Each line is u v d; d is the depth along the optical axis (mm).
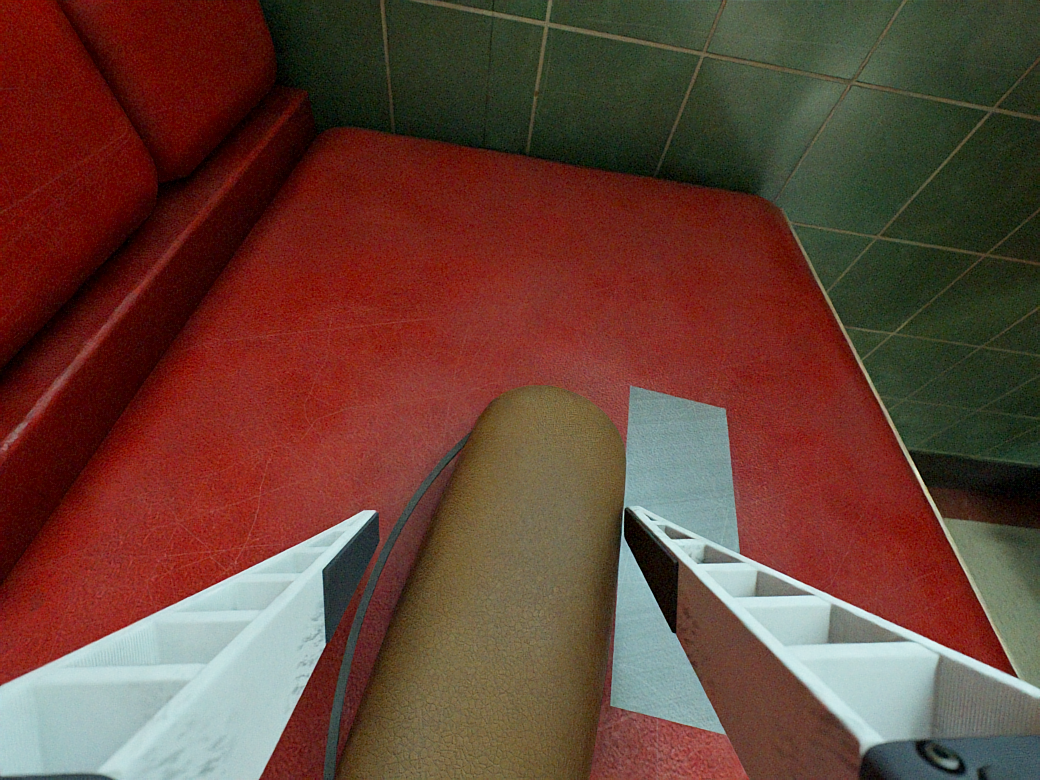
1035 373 540
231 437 178
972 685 64
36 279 161
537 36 304
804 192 379
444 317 231
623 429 206
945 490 785
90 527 152
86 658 69
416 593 121
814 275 317
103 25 183
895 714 68
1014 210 380
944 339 504
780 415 224
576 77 321
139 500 159
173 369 194
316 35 311
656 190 337
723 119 338
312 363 204
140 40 195
